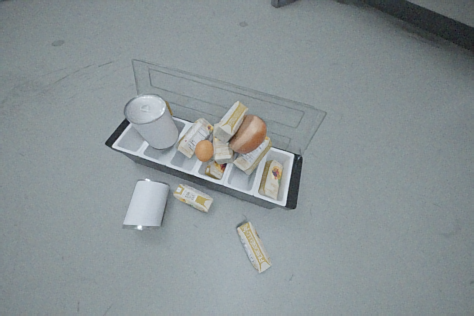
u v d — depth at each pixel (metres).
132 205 0.355
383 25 0.963
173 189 0.450
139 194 0.363
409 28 0.963
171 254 0.379
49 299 0.333
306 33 0.874
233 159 0.374
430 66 0.791
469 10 0.823
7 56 0.665
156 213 0.363
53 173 0.453
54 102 0.568
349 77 0.719
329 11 1.012
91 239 0.385
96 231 0.393
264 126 0.304
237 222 0.419
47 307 0.327
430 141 0.576
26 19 0.796
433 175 0.513
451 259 0.405
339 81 0.703
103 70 0.657
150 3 0.938
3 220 0.394
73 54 0.693
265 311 0.341
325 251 0.399
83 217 0.406
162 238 0.394
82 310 0.328
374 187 0.484
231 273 0.369
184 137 0.374
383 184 0.490
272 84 0.671
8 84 0.596
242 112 0.357
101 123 0.538
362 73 0.737
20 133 0.505
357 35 0.893
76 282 0.347
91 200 0.425
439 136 0.589
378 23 0.972
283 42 0.822
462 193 0.490
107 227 0.398
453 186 0.499
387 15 1.029
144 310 0.332
